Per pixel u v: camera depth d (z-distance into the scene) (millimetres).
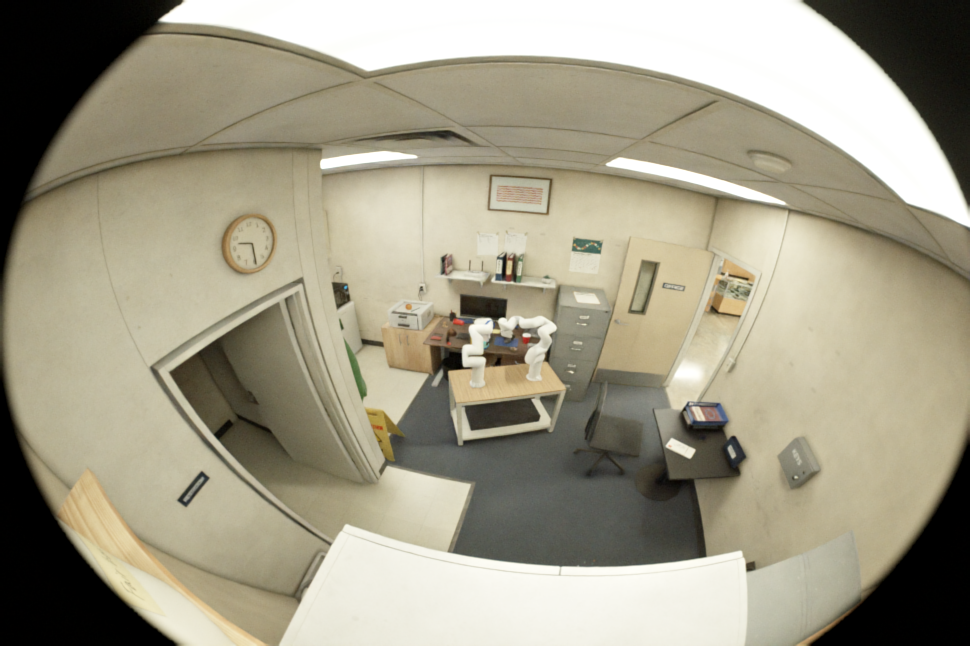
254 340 1427
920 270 333
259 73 208
